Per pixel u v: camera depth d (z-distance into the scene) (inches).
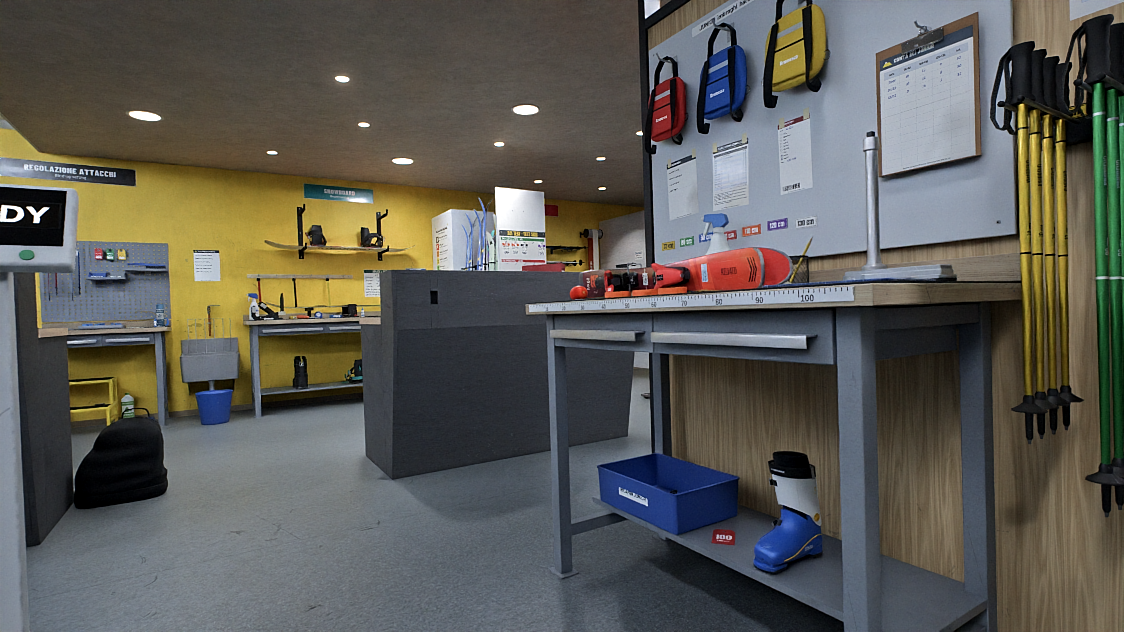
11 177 181.61
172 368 203.99
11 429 45.46
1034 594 46.99
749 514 67.75
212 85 137.45
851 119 57.91
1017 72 38.06
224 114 156.86
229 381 213.40
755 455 71.12
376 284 242.35
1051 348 40.74
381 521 93.03
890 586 49.58
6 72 126.90
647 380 264.78
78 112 151.91
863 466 37.34
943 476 52.62
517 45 122.04
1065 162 41.57
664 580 69.70
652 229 85.95
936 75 50.17
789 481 53.94
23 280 85.14
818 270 61.44
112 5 101.78
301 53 122.46
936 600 47.02
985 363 46.85
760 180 67.78
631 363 146.00
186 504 105.08
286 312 223.87
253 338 196.99
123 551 84.14
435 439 120.31
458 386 121.05
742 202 70.18
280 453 143.05
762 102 67.14
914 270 44.67
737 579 69.34
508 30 115.44
